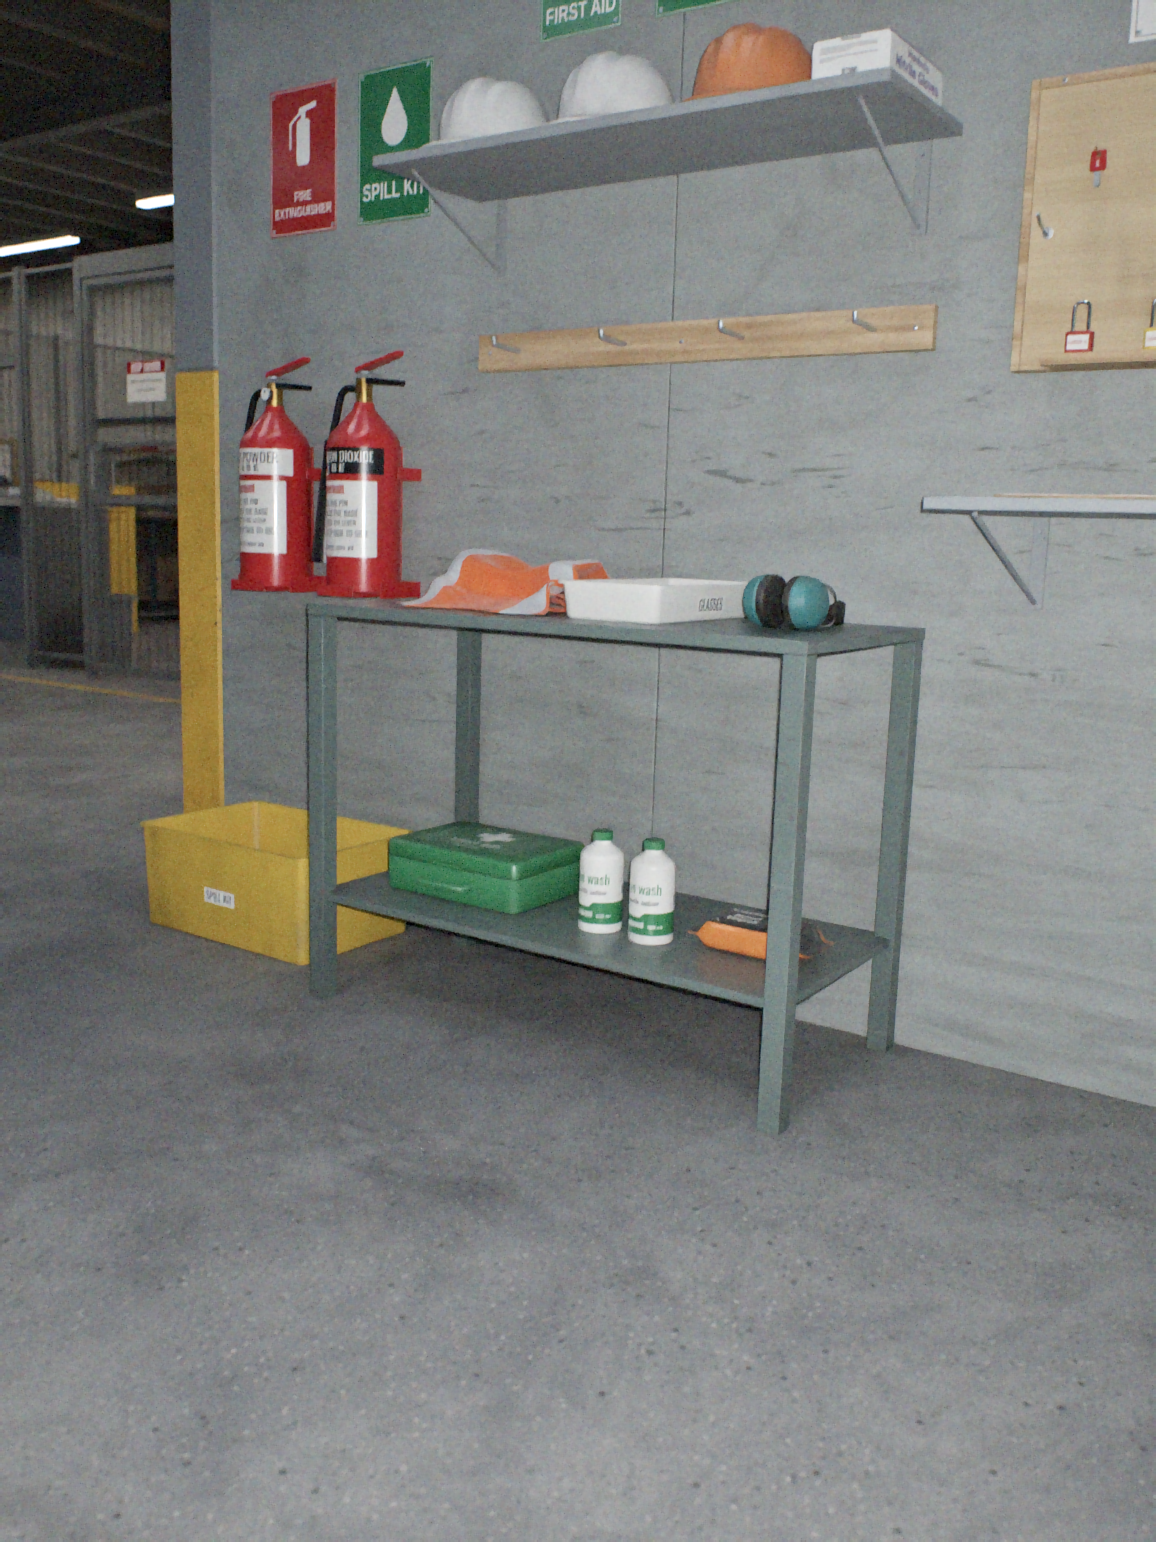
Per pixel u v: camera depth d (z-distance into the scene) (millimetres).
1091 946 2116
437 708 2825
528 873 2341
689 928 2285
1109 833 2079
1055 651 2092
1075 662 2077
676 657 2481
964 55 2056
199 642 3226
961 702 2187
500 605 2316
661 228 2389
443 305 2685
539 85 2495
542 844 2457
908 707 2189
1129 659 2031
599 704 2591
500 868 2328
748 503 2359
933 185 2108
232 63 2932
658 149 2203
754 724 2407
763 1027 1945
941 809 2229
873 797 2295
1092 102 1940
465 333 2663
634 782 2567
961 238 2094
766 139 2127
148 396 6814
